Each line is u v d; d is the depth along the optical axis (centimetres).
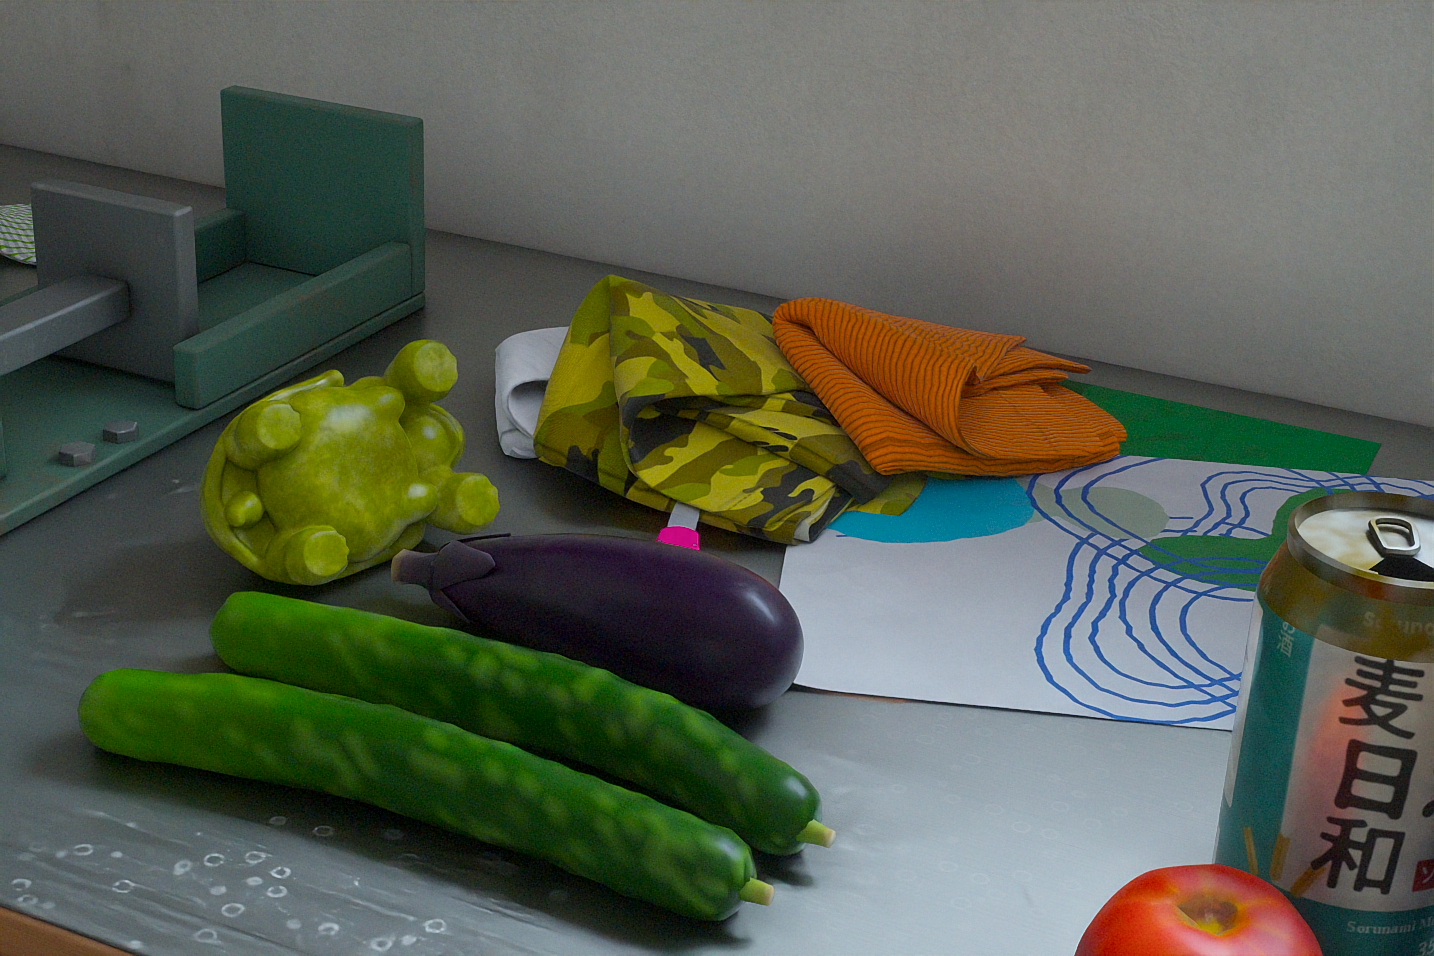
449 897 60.7
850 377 86.1
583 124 108.1
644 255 109.3
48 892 60.1
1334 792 55.5
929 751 68.8
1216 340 98.2
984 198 100.5
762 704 69.5
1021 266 100.9
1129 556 81.8
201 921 59.2
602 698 65.7
